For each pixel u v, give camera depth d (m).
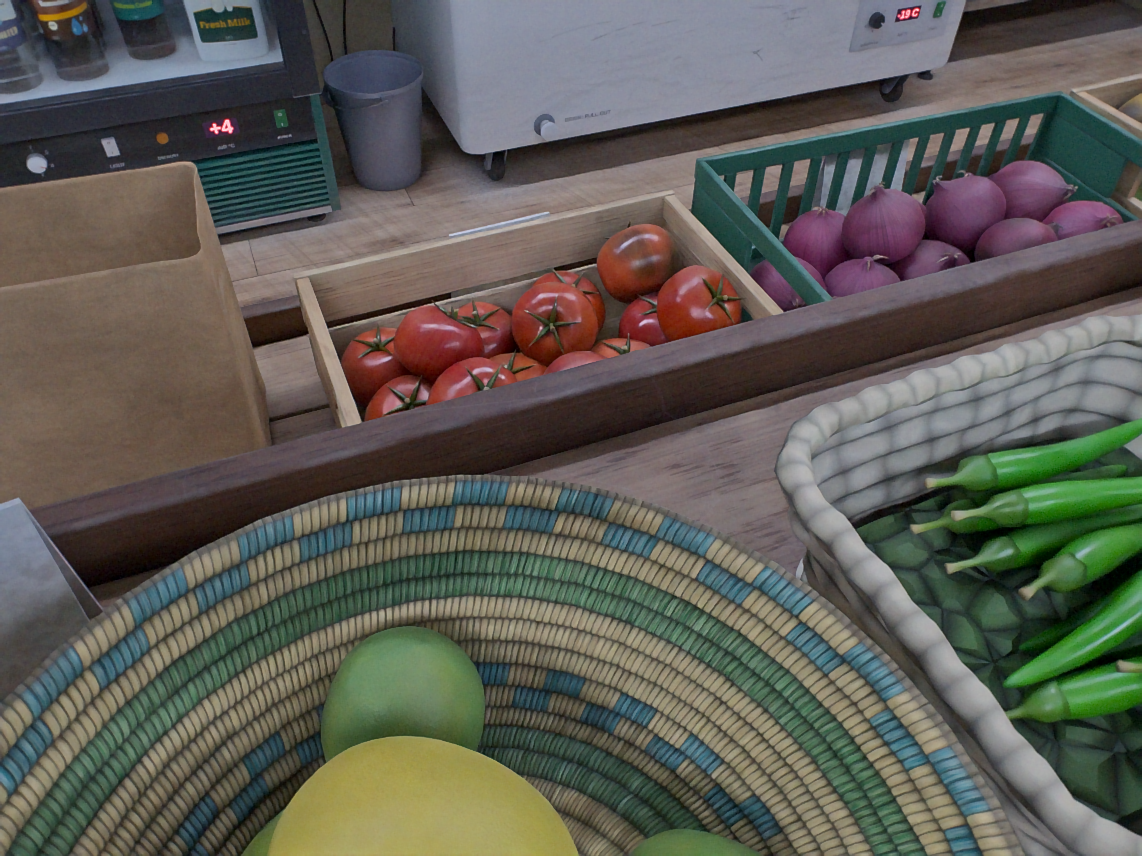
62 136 1.613
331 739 0.250
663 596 0.265
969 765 0.207
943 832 0.211
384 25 2.333
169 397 0.558
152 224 0.590
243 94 1.652
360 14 2.293
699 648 0.263
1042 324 0.449
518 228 0.684
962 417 0.341
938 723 0.214
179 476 0.337
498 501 0.267
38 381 0.522
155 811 0.245
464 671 0.257
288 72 1.656
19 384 0.520
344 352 0.660
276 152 1.779
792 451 0.295
